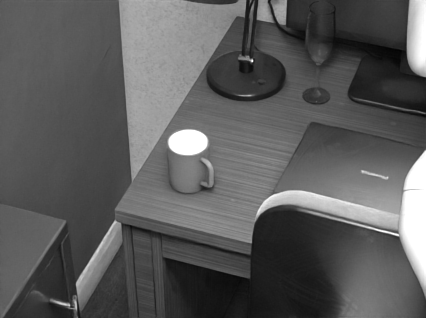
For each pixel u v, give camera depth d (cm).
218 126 207.5
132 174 283.8
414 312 149.2
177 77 256.9
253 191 192.6
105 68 249.5
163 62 255.4
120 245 284.4
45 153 227.0
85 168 251.2
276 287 158.3
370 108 212.0
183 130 191.5
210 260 191.6
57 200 239.0
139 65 258.6
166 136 205.1
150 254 196.5
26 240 141.6
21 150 215.1
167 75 257.6
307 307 157.4
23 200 221.3
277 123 208.2
